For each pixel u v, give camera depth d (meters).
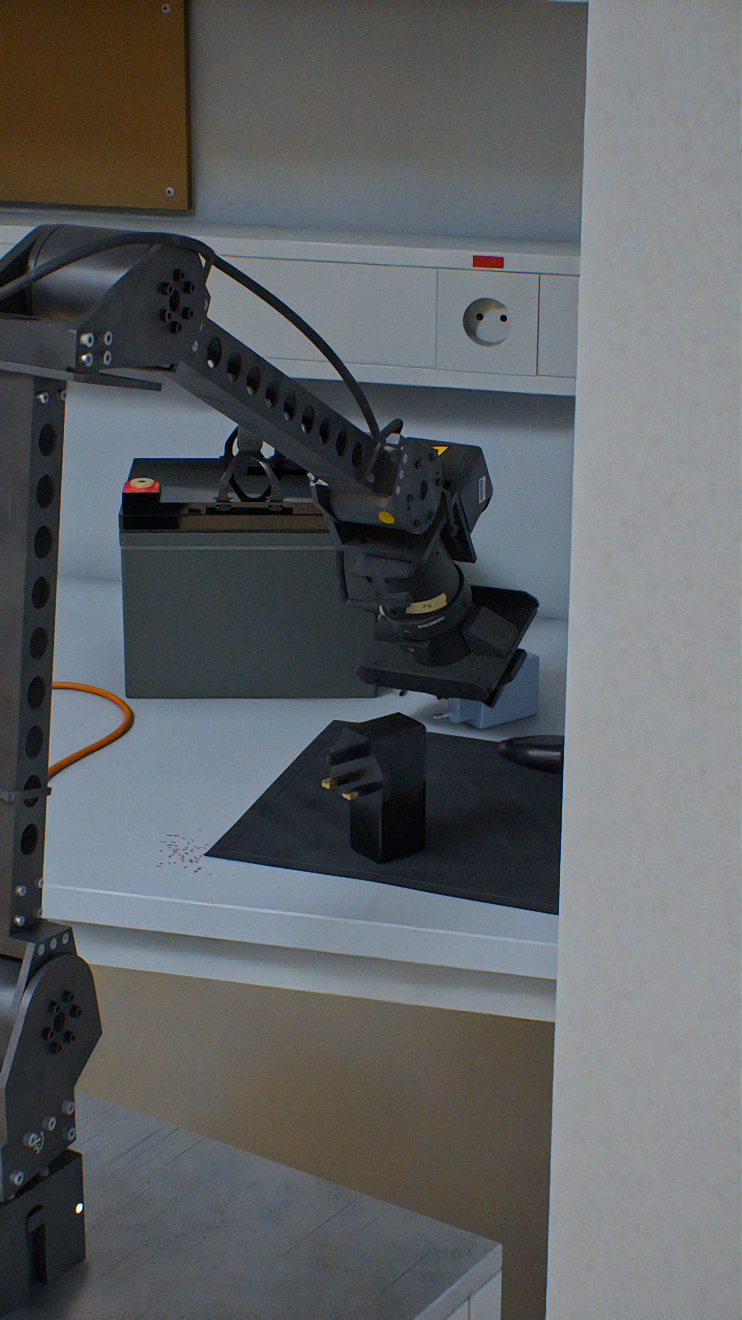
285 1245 1.480
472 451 1.844
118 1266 1.459
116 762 1.866
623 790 0.896
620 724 0.888
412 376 2.064
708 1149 0.934
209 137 2.106
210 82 2.090
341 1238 1.487
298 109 2.079
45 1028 1.398
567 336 2.022
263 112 2.087
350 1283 1.444
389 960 1.650
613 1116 0.939
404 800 1.693
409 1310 1.420
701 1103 0.928
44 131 2.127
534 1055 2.309
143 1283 1.443
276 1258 1.467
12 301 1.399
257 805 1.792
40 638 1.395
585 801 0.901
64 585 2.243
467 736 1.917
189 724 1.937
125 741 1.904
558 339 2.025
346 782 1.691
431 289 2.037
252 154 2.101
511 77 2.028
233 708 1.969
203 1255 1.470
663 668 0.878
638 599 0.872
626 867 0.905
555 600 2.162
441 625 1.840
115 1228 1.495
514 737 1.866
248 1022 2.372
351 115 2.070
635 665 0.880
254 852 1.718
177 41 2.074
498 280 2.021
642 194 0.827
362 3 2.039
